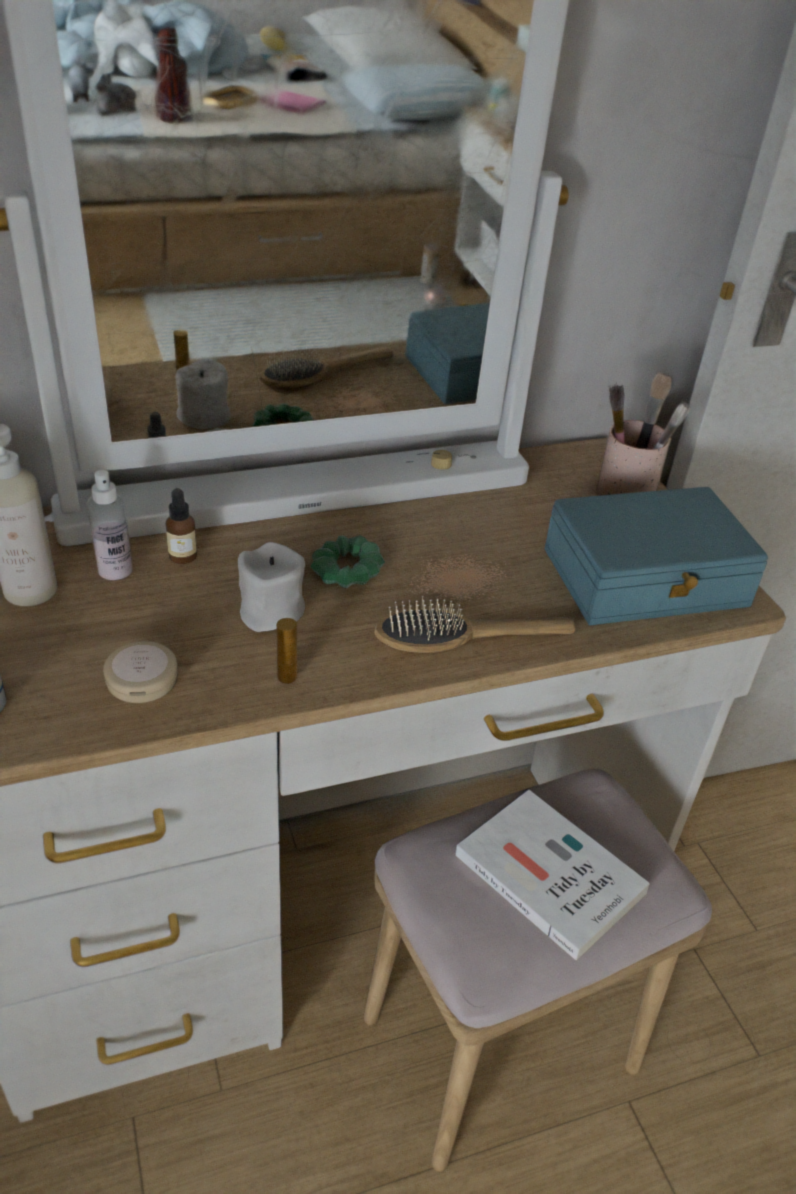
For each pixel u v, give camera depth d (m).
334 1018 1.538
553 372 1.407
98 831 1.038
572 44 1.132
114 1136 1.386
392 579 1.191
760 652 1.224
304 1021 1.531
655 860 1.269
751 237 1.223
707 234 1.347
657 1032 1.555
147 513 1.210
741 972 1.645
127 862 1.084
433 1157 1.373
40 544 1.072
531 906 1.174
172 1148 1.379
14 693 1.007
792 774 1.992
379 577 1.192
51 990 1.185
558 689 1.140
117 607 1.119
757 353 1.328
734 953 1.672
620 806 1.335
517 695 1.123
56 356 1.163
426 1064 1.492
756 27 1.189
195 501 1.236
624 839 1.290
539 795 1.341
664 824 1.494
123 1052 1.270
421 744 1.122
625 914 1.204
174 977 1.252
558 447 1.457
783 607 1.689
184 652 1.069
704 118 1.240
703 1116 1.461
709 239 1.353
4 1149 1.363
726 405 1.370
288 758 1.063
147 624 1.100
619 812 1.327
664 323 1.417
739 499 1.494
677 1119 1.455
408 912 1.200
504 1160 1.395
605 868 1.219
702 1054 1.533
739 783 1.964
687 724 1.391
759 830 1.877
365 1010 1.526
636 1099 1.473
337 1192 1.350
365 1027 1.530
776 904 1.752
